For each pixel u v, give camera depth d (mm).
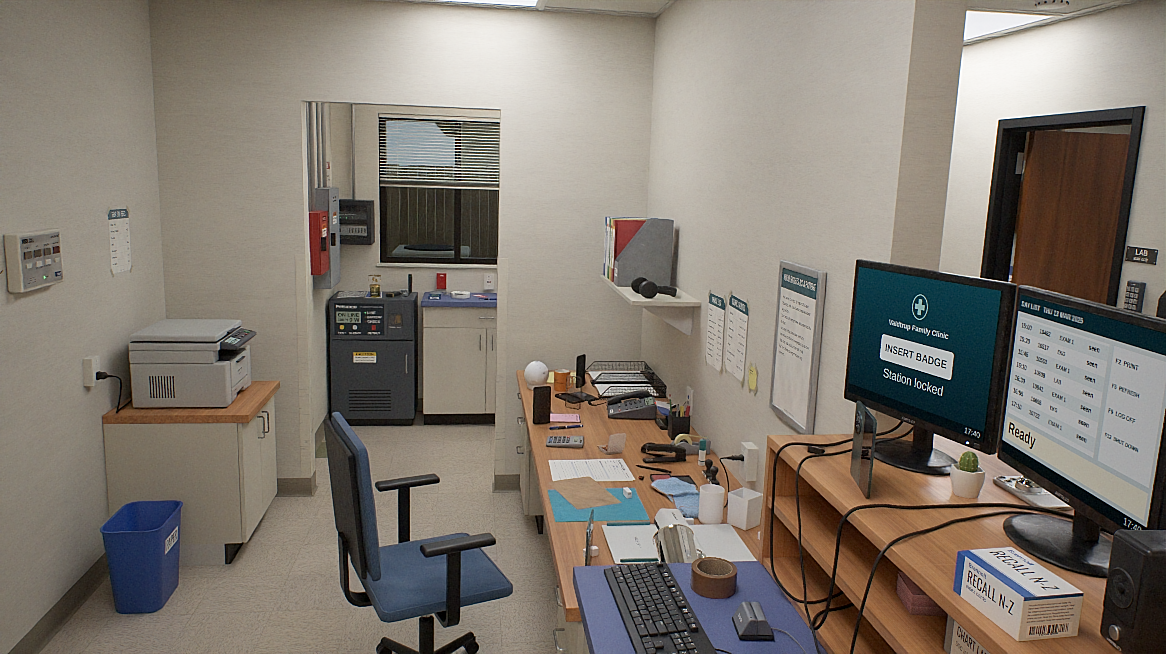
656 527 2450
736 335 2949
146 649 3064
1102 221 4609
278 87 4149
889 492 1575
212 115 4131
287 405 4434
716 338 3191
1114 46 3724
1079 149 4514
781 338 2487
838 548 1490
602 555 2311
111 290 3627
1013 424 1501
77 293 3315
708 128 3340
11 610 2860
